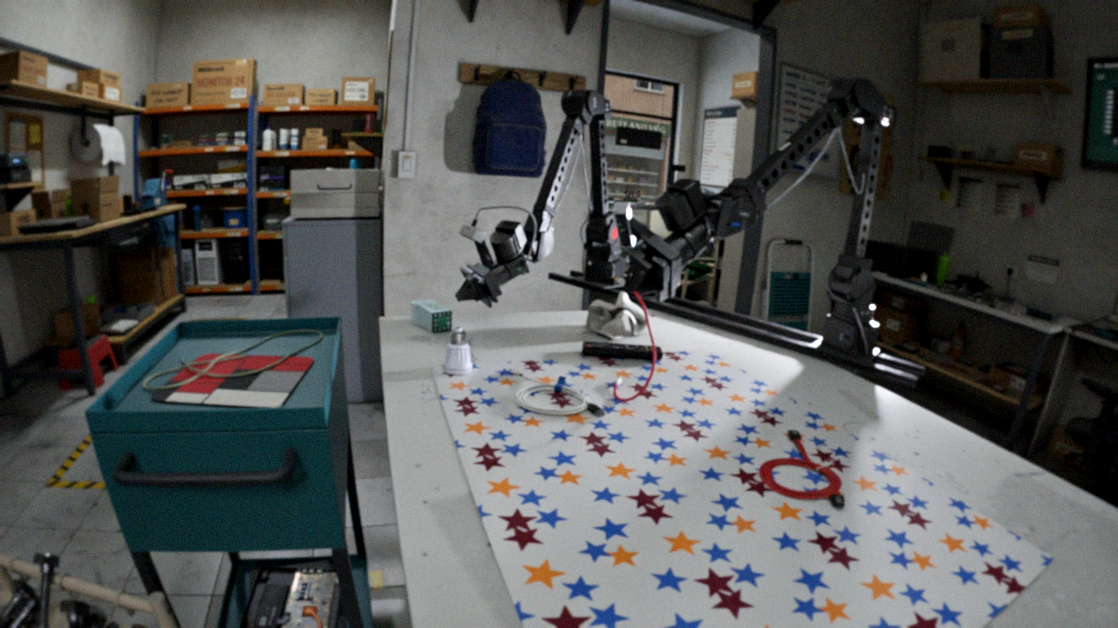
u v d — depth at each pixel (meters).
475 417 0.719
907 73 2.971
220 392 0.727
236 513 0.663
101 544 1.192
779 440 0.695
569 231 2.461
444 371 0.873
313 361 0.895
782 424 0.745
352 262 2.279
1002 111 2.438
